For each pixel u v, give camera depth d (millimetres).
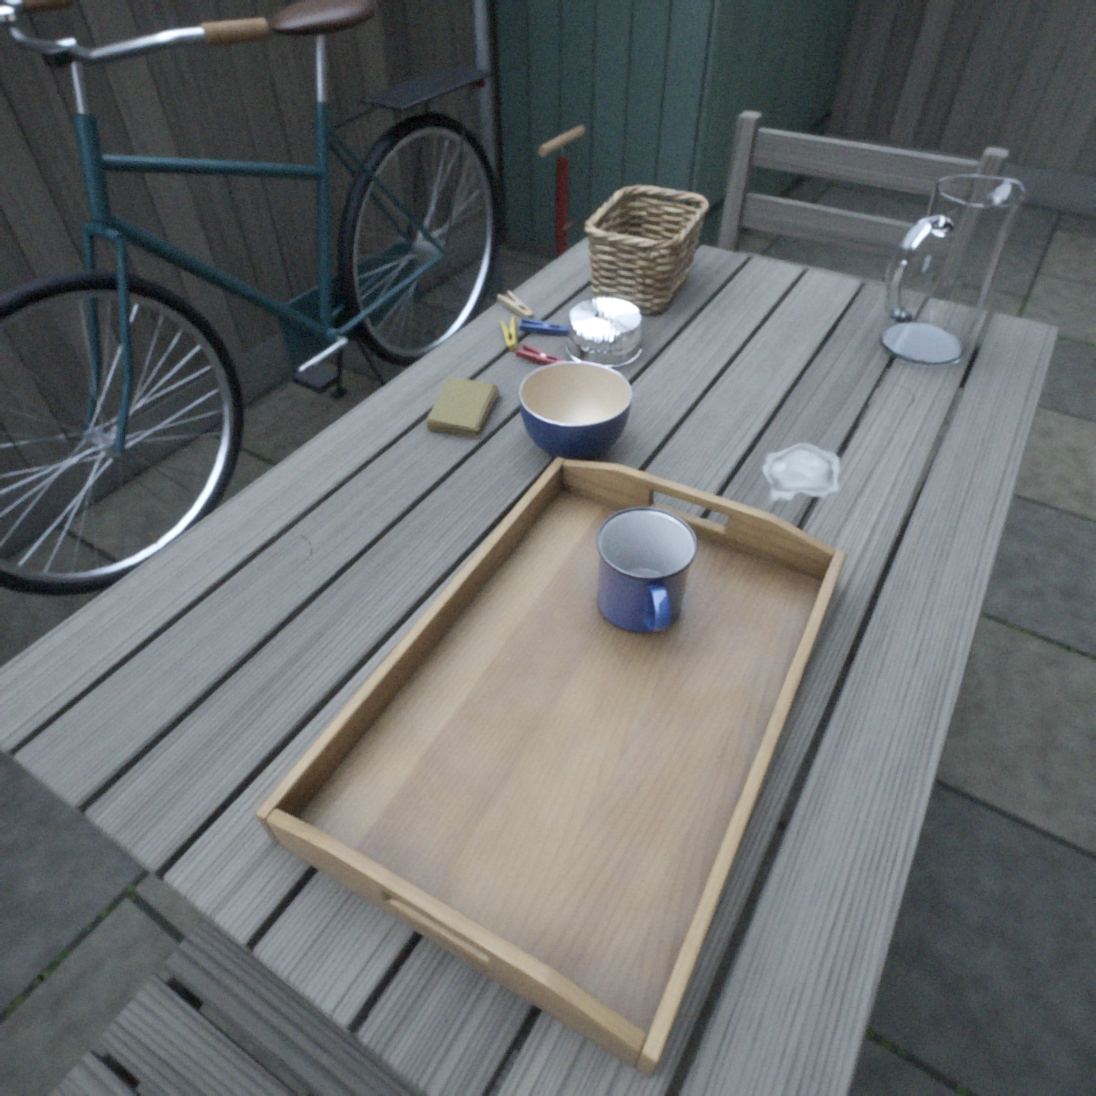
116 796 591
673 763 596
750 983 494
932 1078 1058
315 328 1898
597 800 575
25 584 1508
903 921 1204
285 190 2076
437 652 675
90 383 1533
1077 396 2227
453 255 2792
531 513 777
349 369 2379
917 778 594
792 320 1106
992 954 1168
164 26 1655
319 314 1975
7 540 1791
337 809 572
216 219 1935
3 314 1290
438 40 2337
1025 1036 1091
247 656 691
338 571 763
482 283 2440
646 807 570
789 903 529
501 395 977
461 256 2835
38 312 1660
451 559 769
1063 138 3046
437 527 803
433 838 555
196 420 2113
